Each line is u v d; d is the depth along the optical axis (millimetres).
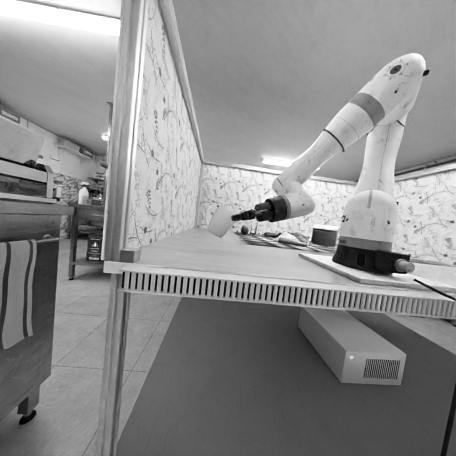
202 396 586
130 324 1200
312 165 603
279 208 566
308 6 937
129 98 299
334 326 867
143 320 1261
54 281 630
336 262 517
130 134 306
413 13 913
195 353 765
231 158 3370
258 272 359
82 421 636
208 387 619
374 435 532
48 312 621
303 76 1369
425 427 573
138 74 314
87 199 1797
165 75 499
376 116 484
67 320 1164
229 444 469
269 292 311
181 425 498
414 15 921
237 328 981
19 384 550
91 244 1847
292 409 579
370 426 556
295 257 599
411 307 338
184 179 927
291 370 737
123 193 309
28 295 497
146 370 870
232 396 598
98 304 1393
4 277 433
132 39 293
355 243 475
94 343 999
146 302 1512
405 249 1311
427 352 972
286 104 1705
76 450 560
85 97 1987
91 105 2134
